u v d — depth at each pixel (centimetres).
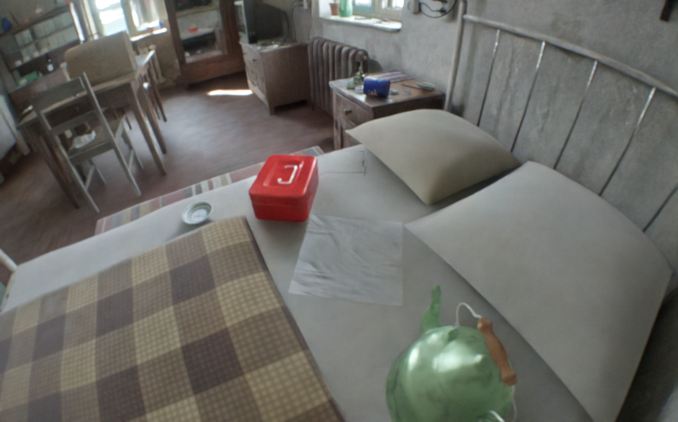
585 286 38.6
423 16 116.6
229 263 60.9
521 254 46.3
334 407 39.9
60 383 36.3
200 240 65.9
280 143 212.6
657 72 44.9
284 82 239.5
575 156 79.3
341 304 56.1
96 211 156.1
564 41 63.7
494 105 103.8
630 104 55.8
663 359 37.3
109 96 136.5
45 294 51.0
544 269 43.1
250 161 194.9
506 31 84.5
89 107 132.6
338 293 58.0
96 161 212.2
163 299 53.8
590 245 43.2
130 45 145.5
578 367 33.2
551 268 42.8
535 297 41.4
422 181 72.5
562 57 70.2
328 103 211.5
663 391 29.4
